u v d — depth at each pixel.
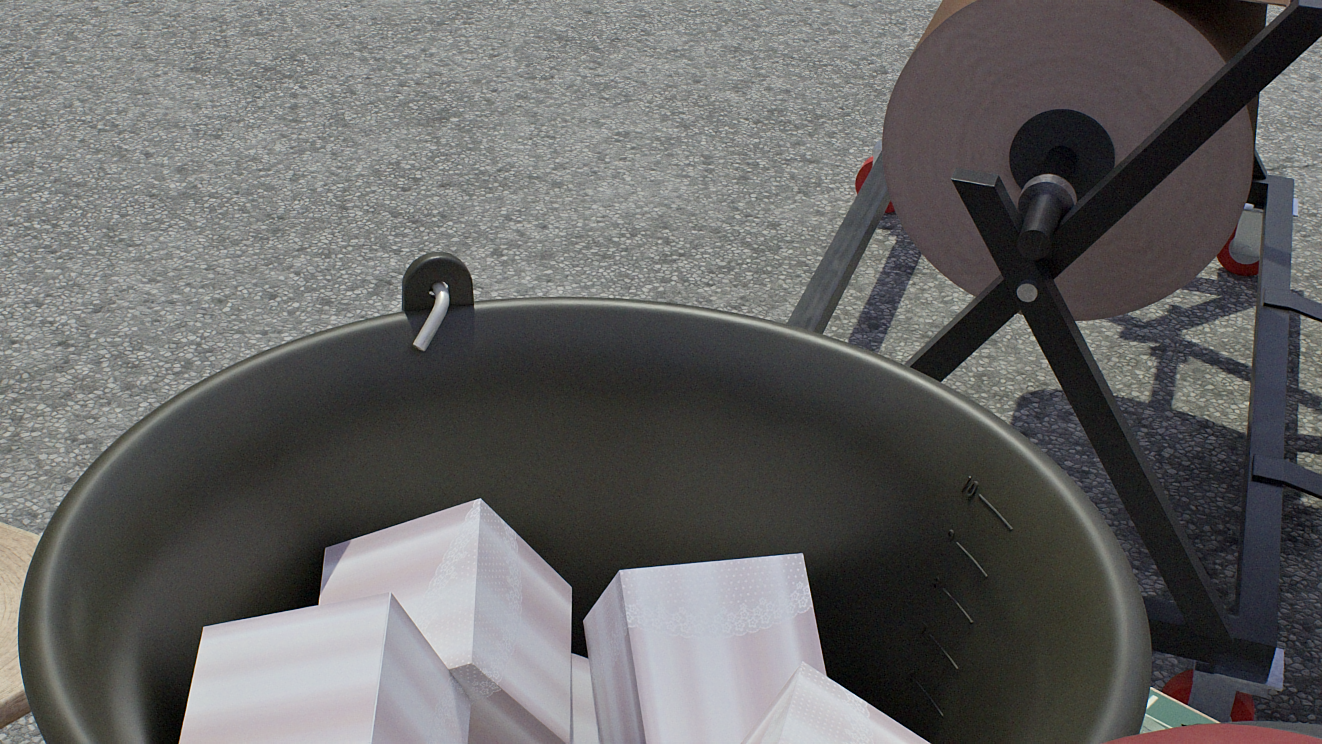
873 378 0.649
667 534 0.695
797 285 3.005
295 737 0.535
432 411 0.665
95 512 0.554
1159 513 1.911
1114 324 2.940
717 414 0.673
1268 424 2.352
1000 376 2.777
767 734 0.554
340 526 0.657
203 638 0.572
